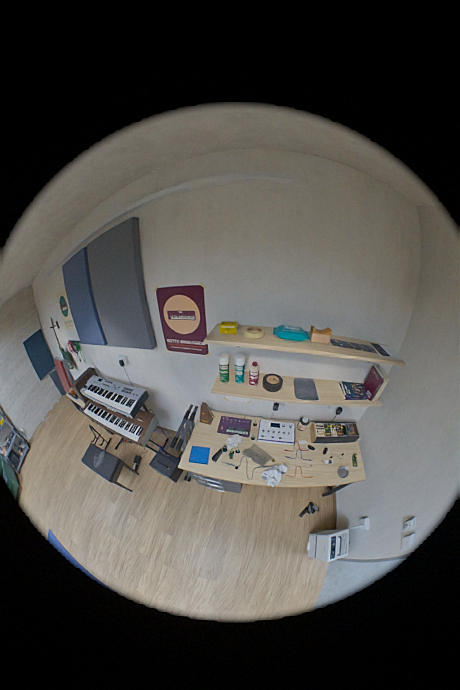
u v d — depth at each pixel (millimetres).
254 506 1269
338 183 350
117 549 486
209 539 925
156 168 384
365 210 401
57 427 1643
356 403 877
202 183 472
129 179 390
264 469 1005
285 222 601
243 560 707
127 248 715
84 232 657
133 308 969
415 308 585
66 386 2093
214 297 922
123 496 1161
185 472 1598
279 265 749
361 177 242
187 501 1292
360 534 465
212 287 888
